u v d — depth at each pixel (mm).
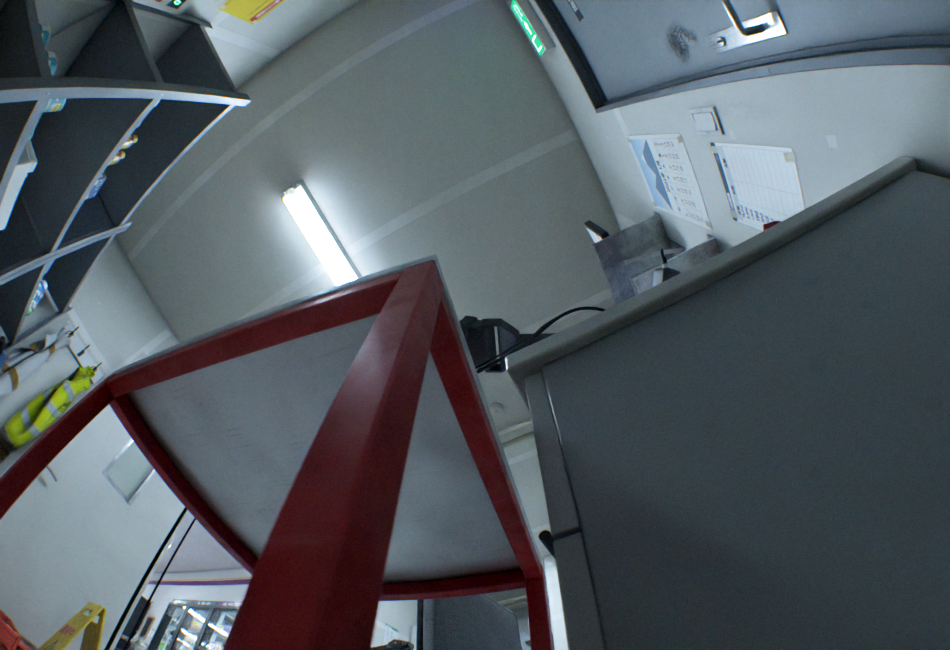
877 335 162
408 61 1715
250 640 57
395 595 488
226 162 1913
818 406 161
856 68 262
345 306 298
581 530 199
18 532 747
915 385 120
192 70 1034
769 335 228
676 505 173
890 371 139
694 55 682
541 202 2025
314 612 63
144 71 687
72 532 1041
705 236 1058
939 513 69
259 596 68
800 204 545
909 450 102
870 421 130
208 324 2358
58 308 1456
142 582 322
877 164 313
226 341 313
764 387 198
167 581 4381
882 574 74
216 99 991
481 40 1665
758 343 229
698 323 285
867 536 92
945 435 88
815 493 127
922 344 130
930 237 170
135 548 1367
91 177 801
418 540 457
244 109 1787
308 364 348
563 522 205
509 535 413
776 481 147
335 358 345
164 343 2285
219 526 460
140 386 341
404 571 494
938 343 120
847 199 274
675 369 259
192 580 4202
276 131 1854
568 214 2047
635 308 335
